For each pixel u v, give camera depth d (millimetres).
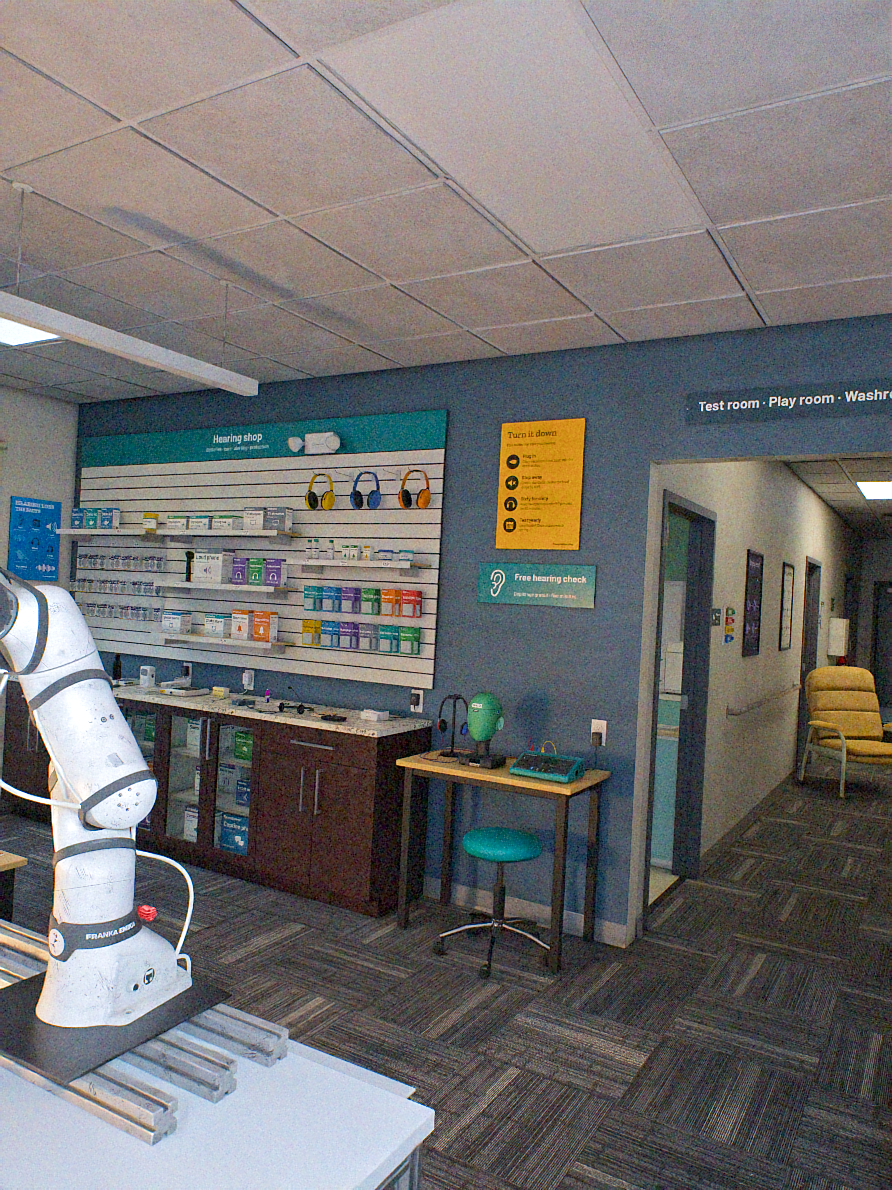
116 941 1238
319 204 2657
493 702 3839
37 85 2091
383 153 2330
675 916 4253
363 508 4610
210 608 5172
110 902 1233
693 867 4864
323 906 4146
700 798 4855
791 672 7543
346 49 1909
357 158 2364
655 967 3638
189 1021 1292
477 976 3464
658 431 3823
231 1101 1124
